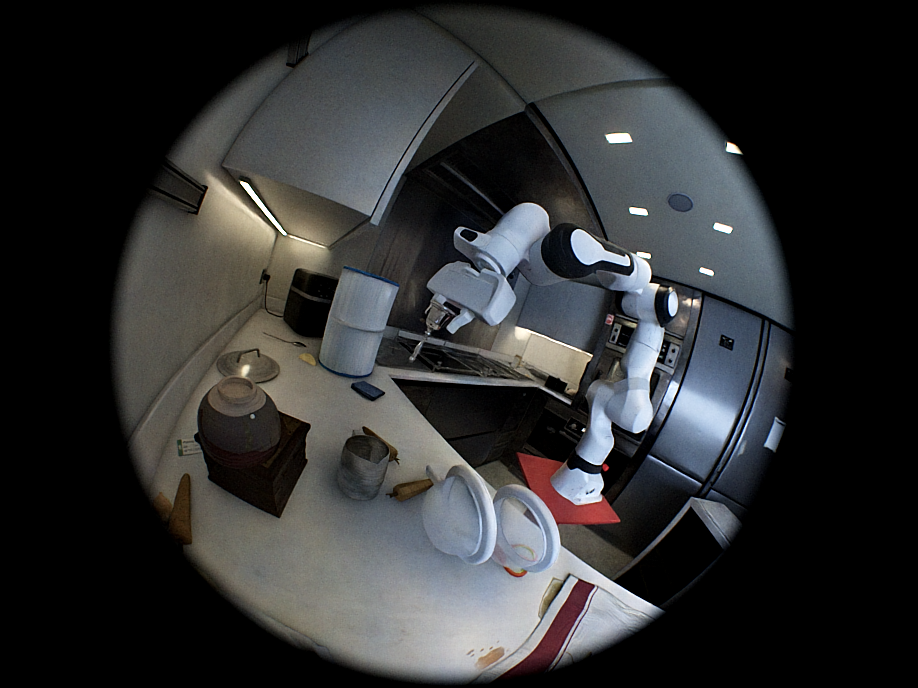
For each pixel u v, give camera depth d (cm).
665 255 91.9
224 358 40.6
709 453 66.9
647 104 21.4
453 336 199.4
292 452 22.6
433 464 45.8
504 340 249.2
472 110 53.6
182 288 18.1
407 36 16.3
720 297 78.6
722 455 58.0
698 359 89.9
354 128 26.3
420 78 26.0
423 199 137.2
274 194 30.1
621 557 81.6
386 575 17.0
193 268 20.3
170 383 16.0
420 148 87.8
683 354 100.0
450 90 31.0
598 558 85.2
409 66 22.8
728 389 66.4
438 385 118.7
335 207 34.8
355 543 20.3
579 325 195.1
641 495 97.2
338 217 41.9
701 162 24.7
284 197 31.8
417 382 109.1
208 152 9.7
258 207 43.7
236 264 44.0
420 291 163.8
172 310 16.1
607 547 95.2
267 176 21.6
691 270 83.4
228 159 15.0
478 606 14.7
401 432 54.0
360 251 126.8
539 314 231.9
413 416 64.6
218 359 38.9
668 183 46.3
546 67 26.2
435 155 91.9
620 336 141.8
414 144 34.4
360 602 11.7
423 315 172.8
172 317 16.4
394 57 19.7
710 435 70.5
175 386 17.3
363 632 7.7
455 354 167.6
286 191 28.2
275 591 7.7
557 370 244.4
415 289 160.7
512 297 33.4
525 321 244.2
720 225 39.4
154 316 11.3
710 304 84.1
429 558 21.9
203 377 30.6
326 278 87.2
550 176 78.9
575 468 53.5
